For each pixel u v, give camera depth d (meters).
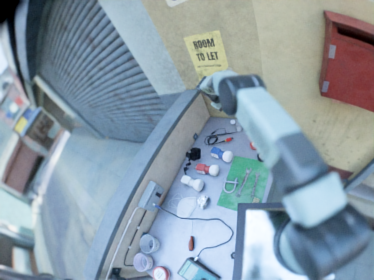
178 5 0.359
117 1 0.308
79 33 0.537
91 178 2.582
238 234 0.589
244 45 0.487
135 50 0.655
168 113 0.798
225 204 0.703
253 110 0.247
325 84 0.388
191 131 0.899
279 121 0.229
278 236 0.310
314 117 0.659
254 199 0.664
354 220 0.143
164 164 0.763
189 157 0.793
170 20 0.442
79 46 0.683
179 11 0.390
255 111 0.244
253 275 0.310
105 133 2.898
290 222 0.303
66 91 1.583
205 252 0.625
